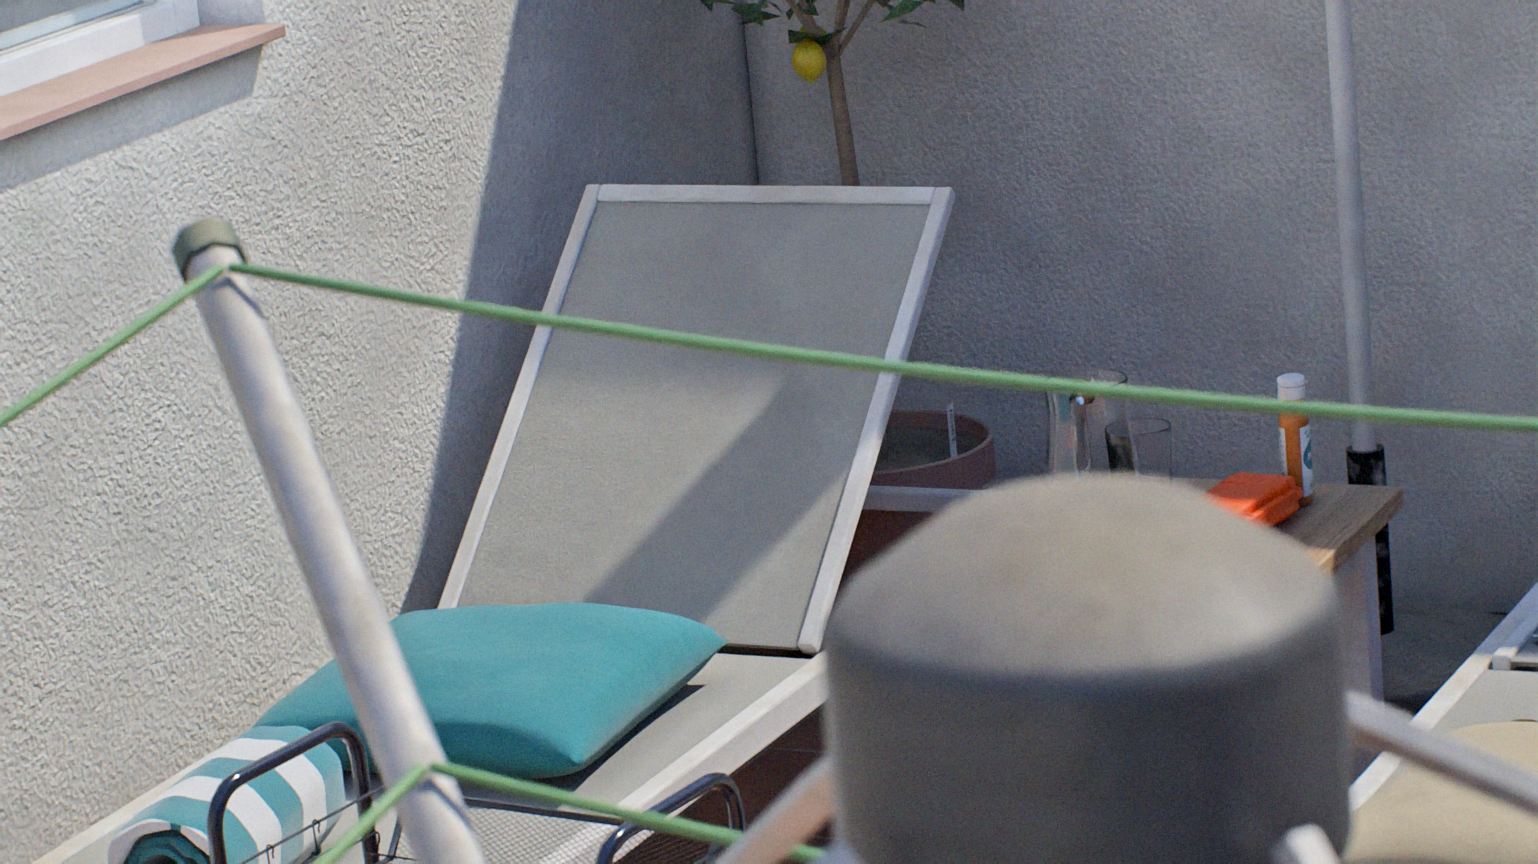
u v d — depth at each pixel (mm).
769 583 5231
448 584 5407
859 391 5347
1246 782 617
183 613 5067
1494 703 4755
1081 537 628
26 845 4795
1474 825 4091
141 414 4975
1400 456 6070
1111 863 614
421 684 4836
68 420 4844
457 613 5037
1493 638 4963
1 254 4718
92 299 4879
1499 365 5965
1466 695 4791
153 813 4379
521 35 5747
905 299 5394
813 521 5260
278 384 1234
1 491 4733
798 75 5913
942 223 5448
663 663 4953
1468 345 5977
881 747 626
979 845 618
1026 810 614
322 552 1180
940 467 5972
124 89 4865
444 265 5587
